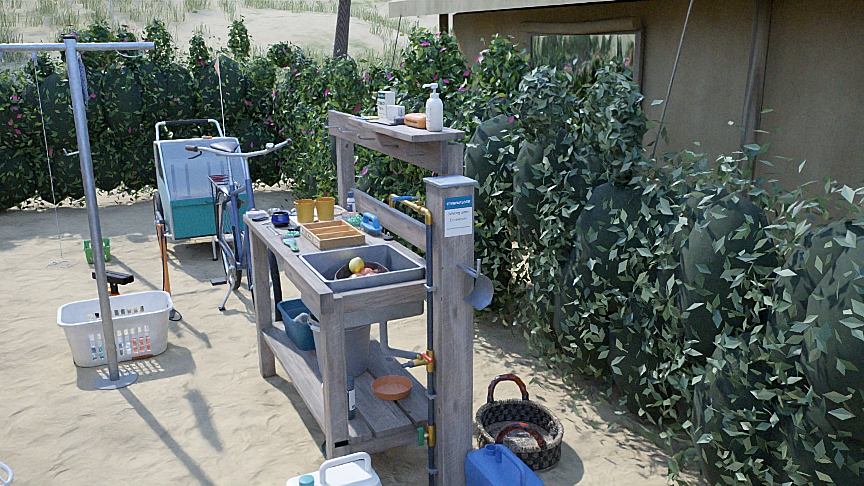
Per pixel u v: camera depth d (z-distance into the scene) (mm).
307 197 7324
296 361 3300
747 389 2411
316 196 6769
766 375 2380
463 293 2448
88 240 5899
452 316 2451
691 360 2815
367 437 2690
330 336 2527
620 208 3063
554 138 3306
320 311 2468
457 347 2490
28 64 7106
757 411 2380
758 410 2398
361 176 5318
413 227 3003
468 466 2555
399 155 2869
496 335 4258
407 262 2846
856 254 2034
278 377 3751
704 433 2534
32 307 4773
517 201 3531
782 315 2299
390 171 5411
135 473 2921
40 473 2927
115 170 7606
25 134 7220
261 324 3666
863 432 2071
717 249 2457
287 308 3641
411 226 3021
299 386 3061
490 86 4377
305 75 7521
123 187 7723
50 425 3300
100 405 3476
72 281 5292
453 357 2492
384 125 2748
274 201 7857
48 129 7109
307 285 2582
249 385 3664
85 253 5667
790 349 2228
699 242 2583
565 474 2897
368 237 3150
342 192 3688
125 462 3005
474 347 4095
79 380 3742
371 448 2727
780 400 2249
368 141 3170
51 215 7321
